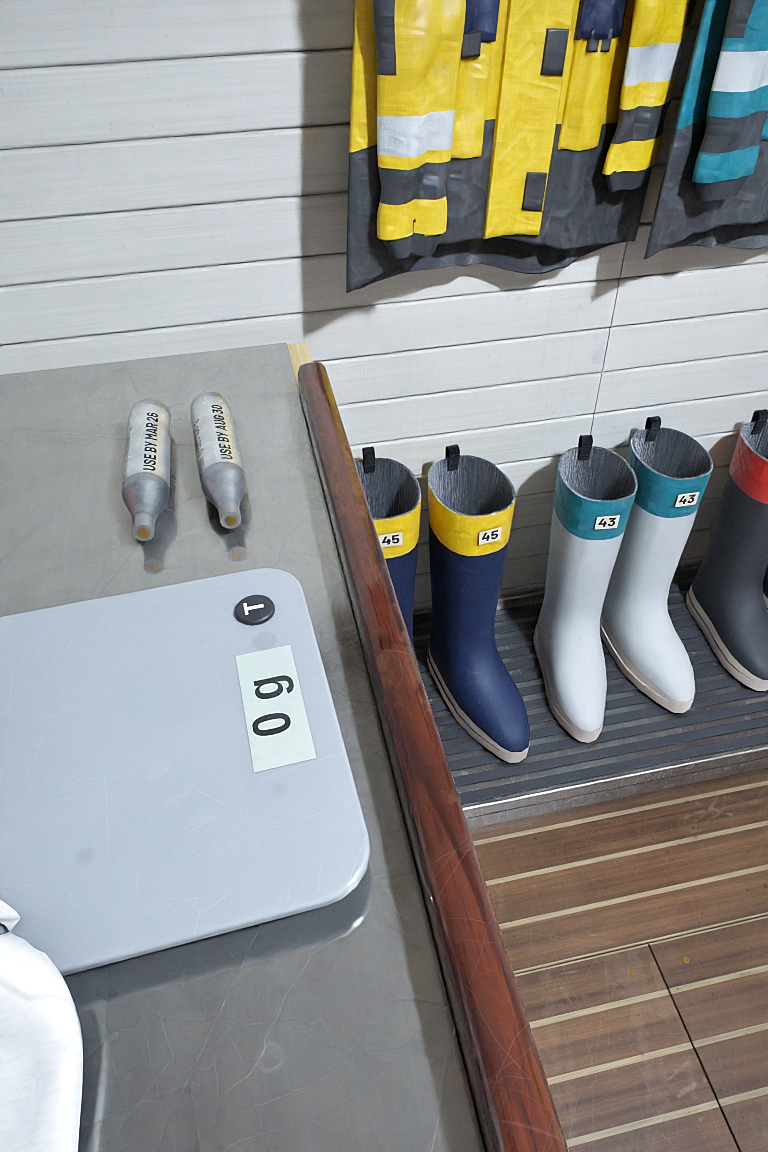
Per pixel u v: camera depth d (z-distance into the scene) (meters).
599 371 1.216
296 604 0.360
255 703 0.318
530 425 1.258
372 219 0.880
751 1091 0.962
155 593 0.367
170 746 0.304
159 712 0.317
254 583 0.371
